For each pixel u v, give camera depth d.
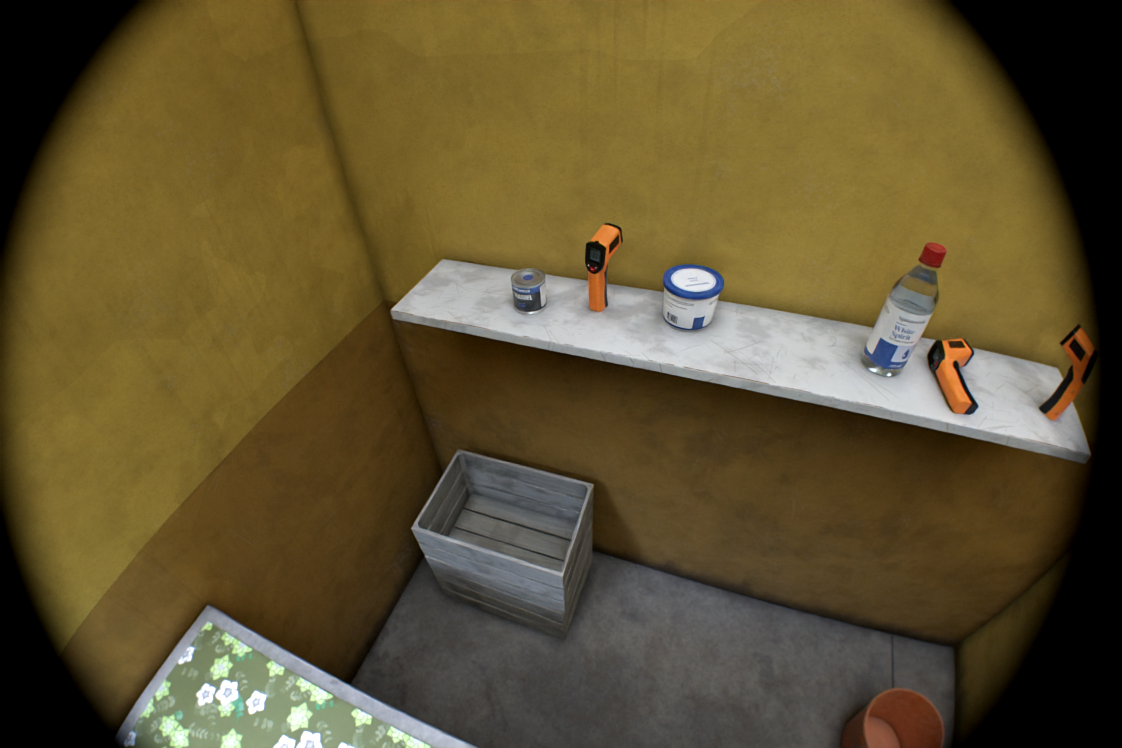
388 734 0.820
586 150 0.922
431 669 1.676
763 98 0.751
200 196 0.837
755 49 0.708
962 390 0.753
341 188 1.170
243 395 1.030
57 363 0.659
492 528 1.770
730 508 1.484
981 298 0.810
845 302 0.927
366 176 1.149
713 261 0.978
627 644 1.704
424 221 1.179
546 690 1.607
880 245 0.830
